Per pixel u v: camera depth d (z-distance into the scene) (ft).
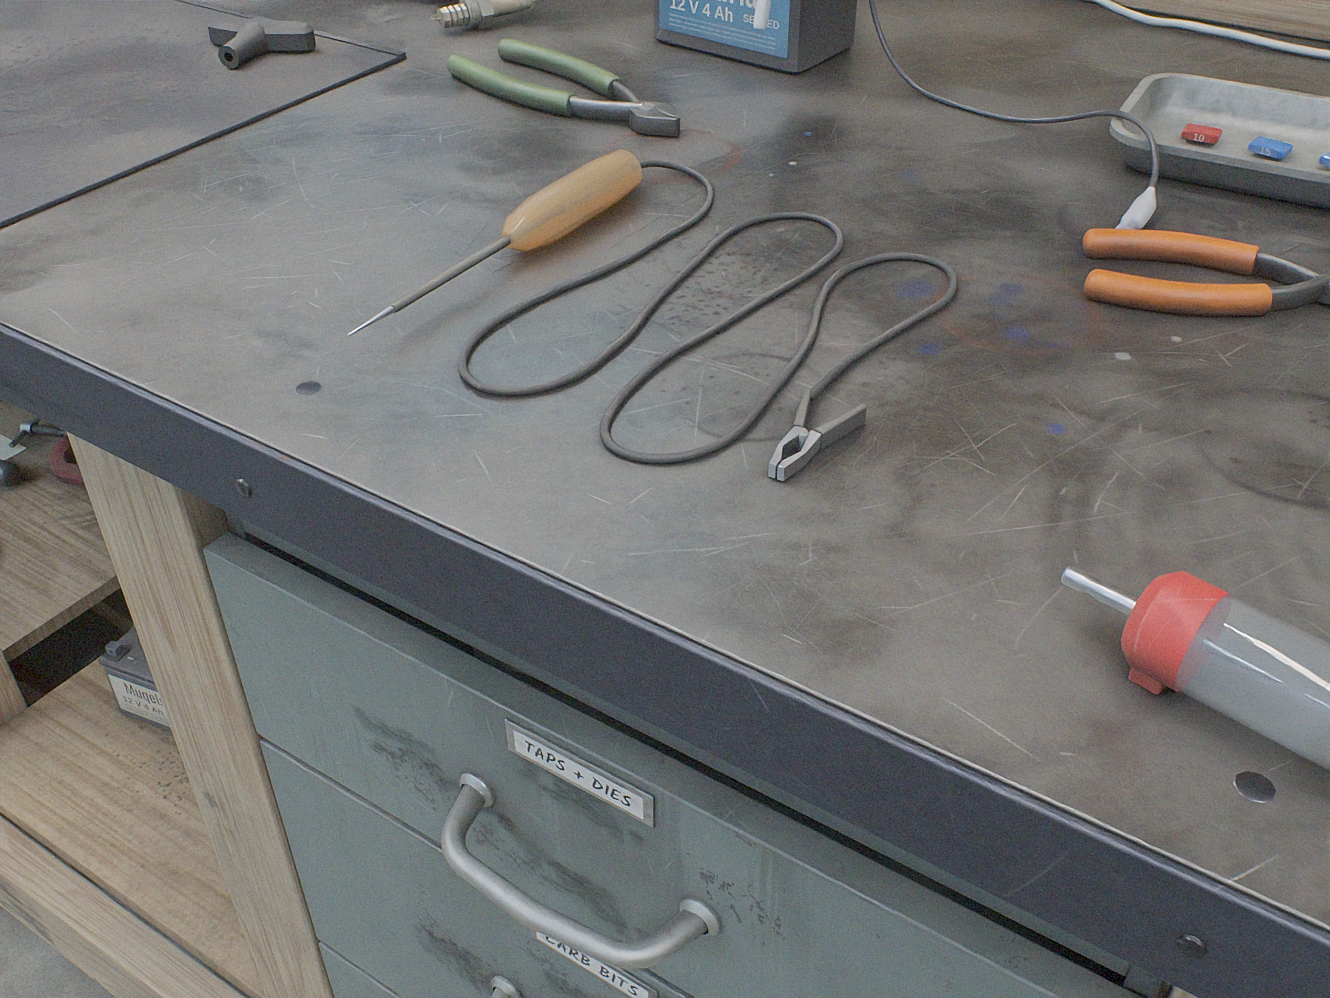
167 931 3.499
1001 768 1.154
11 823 4.225
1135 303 1.796
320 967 2.938
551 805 1.940
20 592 4.555
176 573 2.261
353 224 2.040
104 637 5.534
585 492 1.481
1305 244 1.964
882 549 1.397
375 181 2.169
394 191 2.137
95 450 2.188
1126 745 1.175
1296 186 2.040
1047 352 1.717
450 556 1.438
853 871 1.642
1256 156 2.220
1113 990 1.508
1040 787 1.137
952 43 2.706
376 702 2.090
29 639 4.400
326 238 2.001
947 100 2.421
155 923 3.525
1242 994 1.096
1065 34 2.748
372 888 2.512
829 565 1.377
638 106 2.327
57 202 2.103
